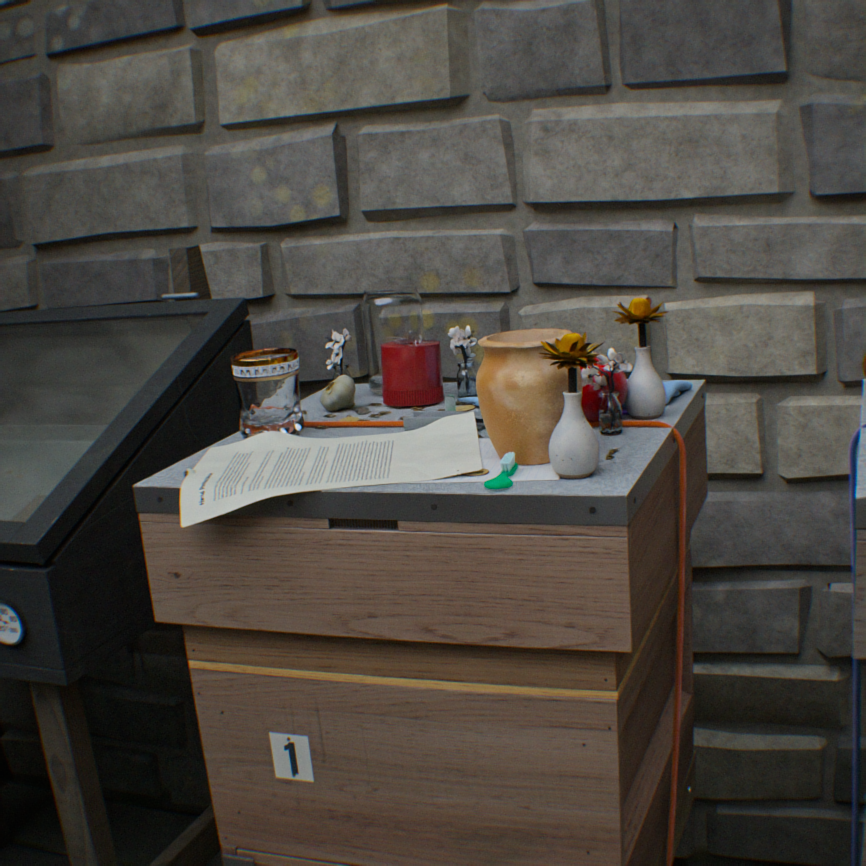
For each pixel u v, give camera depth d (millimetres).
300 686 1280
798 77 1653
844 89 1636
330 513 1195
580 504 1111
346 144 1894
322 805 1309
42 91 2038
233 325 1743
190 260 1811
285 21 1878
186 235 2021
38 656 1374
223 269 1995
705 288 1770
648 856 1355
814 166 1661
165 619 1292
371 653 1242
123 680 2289
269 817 1338
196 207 2002
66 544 1381
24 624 1364
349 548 1198
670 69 1701
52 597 1350
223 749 1335
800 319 1711
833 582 1807
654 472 1220
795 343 1721
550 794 1215
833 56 1625
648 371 1359
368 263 1913
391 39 1809
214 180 1961
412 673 1232
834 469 1751
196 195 1998
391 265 1901
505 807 1236
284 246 1951
